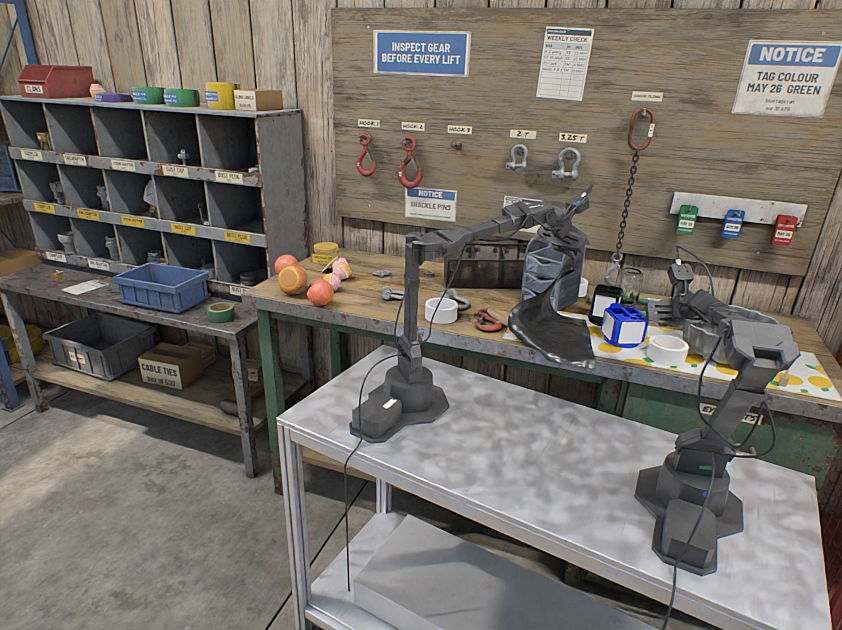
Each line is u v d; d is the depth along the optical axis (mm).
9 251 2777
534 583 1610
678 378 1446
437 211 2128
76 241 2487
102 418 2690
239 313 2186
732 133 1697
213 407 2415
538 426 1375
